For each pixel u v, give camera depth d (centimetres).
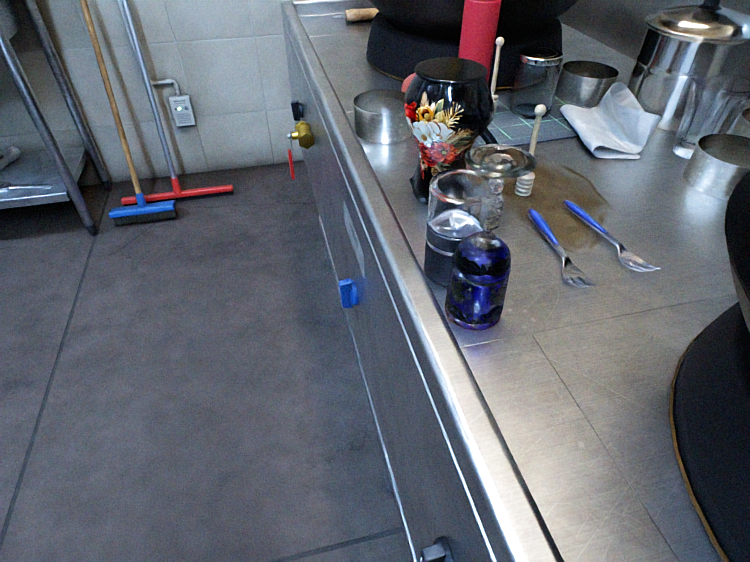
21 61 181.4
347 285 69.0
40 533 107.3
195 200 208.3
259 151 226.0
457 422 33.0
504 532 27.7
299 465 118.9
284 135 223.9
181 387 136.1
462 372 35.9
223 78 201.8
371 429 126.1
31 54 180.7
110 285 168.0
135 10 179.5
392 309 47.2
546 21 83.9
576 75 78.5
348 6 125.8
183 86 200.2
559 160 67.3
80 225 194.7
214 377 138.7
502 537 27.7
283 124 220.4
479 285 40.2
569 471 33.8
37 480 116.3
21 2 170.2
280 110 216.0
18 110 191.6
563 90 81.4
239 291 165.5
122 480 116.2
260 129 219.4
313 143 94.8
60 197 175.9
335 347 146.8
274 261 177.4
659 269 49.9
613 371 40.3
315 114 85.6
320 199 102.7
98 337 150.1
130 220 196.0
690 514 31.7
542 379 39.7
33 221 196.9
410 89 52.0
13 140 198.2
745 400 30.0
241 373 139.7
